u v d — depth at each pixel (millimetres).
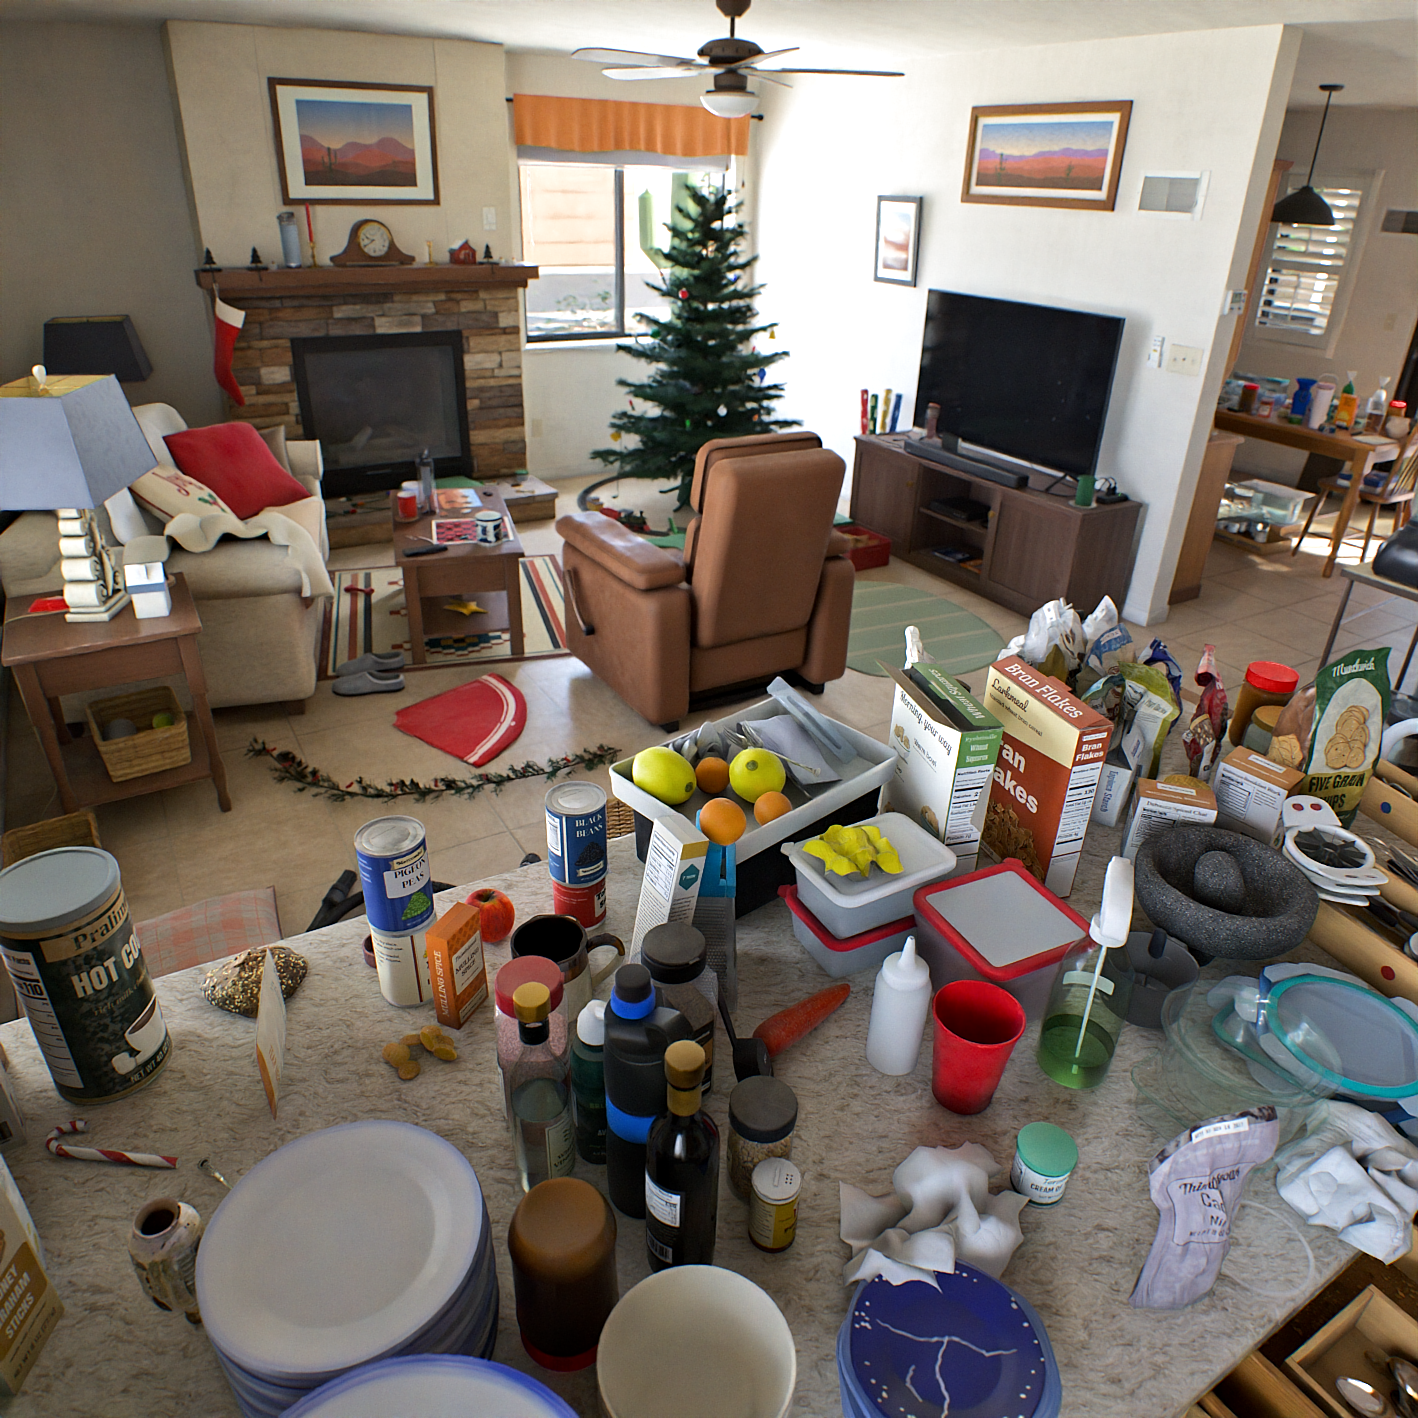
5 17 4241
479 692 3870
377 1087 1070
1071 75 4377
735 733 1395
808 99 5892
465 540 4059
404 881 1097
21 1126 978
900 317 5656
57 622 2802
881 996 1069
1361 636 4702
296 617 3487
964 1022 1093
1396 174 6179
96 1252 887
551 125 5630
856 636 4480
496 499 4595
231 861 2894
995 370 4843
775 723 1400
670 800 1305
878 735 3689
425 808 3172
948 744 1281
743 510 3217
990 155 4843
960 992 1078
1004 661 1411
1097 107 4276
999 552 4779
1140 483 4566
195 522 3321
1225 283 4008
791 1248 921
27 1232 841
